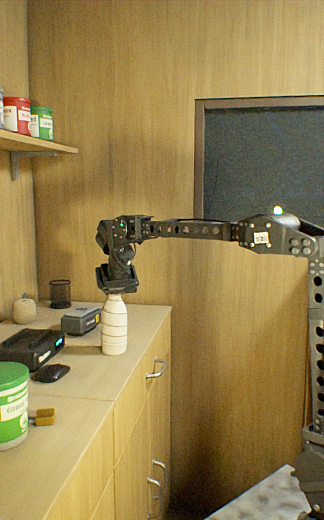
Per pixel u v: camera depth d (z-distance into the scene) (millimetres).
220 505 1854
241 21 1559
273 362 1723
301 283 1659
